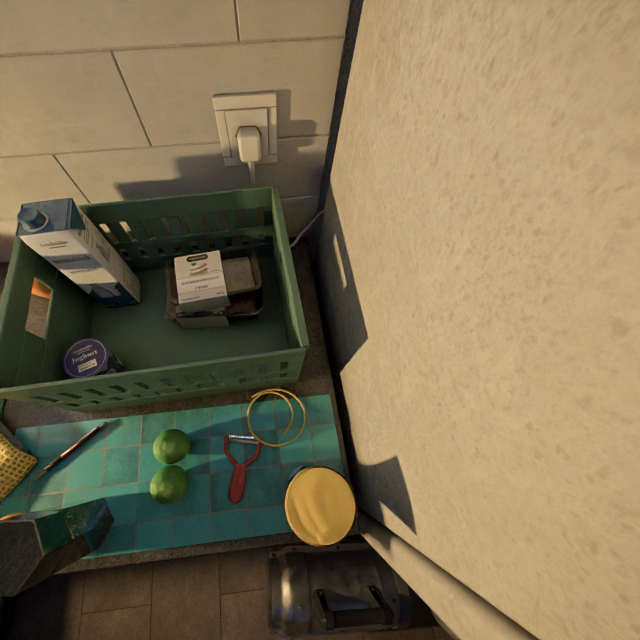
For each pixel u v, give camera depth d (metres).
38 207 0.360
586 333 0.108
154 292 0.538
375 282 0.303
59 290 0.443
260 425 0.463
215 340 0.504
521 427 0.141
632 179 0.090
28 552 0.290
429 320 0.211
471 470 0.182
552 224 0.116
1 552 0.290
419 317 0.224
